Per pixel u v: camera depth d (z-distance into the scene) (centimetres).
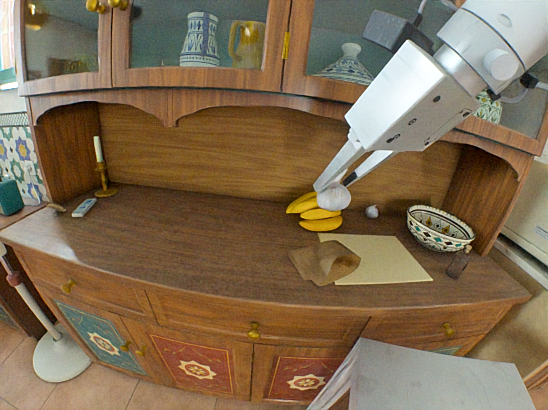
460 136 40.2
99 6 27.9
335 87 36.1
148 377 66.5
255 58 42.3
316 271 44.8
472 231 54.1
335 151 70.6
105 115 66.2
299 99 39.2
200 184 77.1
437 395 25.7
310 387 60.8
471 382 26.7
